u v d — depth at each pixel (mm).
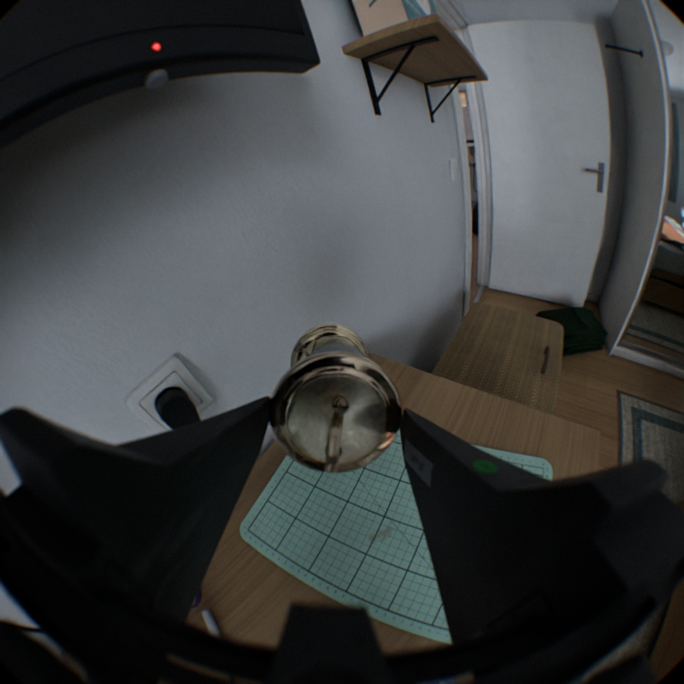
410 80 413
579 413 897
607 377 954
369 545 226
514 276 1667
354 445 92
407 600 167
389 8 170
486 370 602
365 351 180
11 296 93
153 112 138
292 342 375
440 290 853
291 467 327
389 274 544
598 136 660
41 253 109
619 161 723
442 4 469
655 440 567
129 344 198
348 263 427
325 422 90
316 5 176
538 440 259
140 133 140
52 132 74
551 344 594
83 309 154
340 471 96
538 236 1356
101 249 154
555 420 269
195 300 245
